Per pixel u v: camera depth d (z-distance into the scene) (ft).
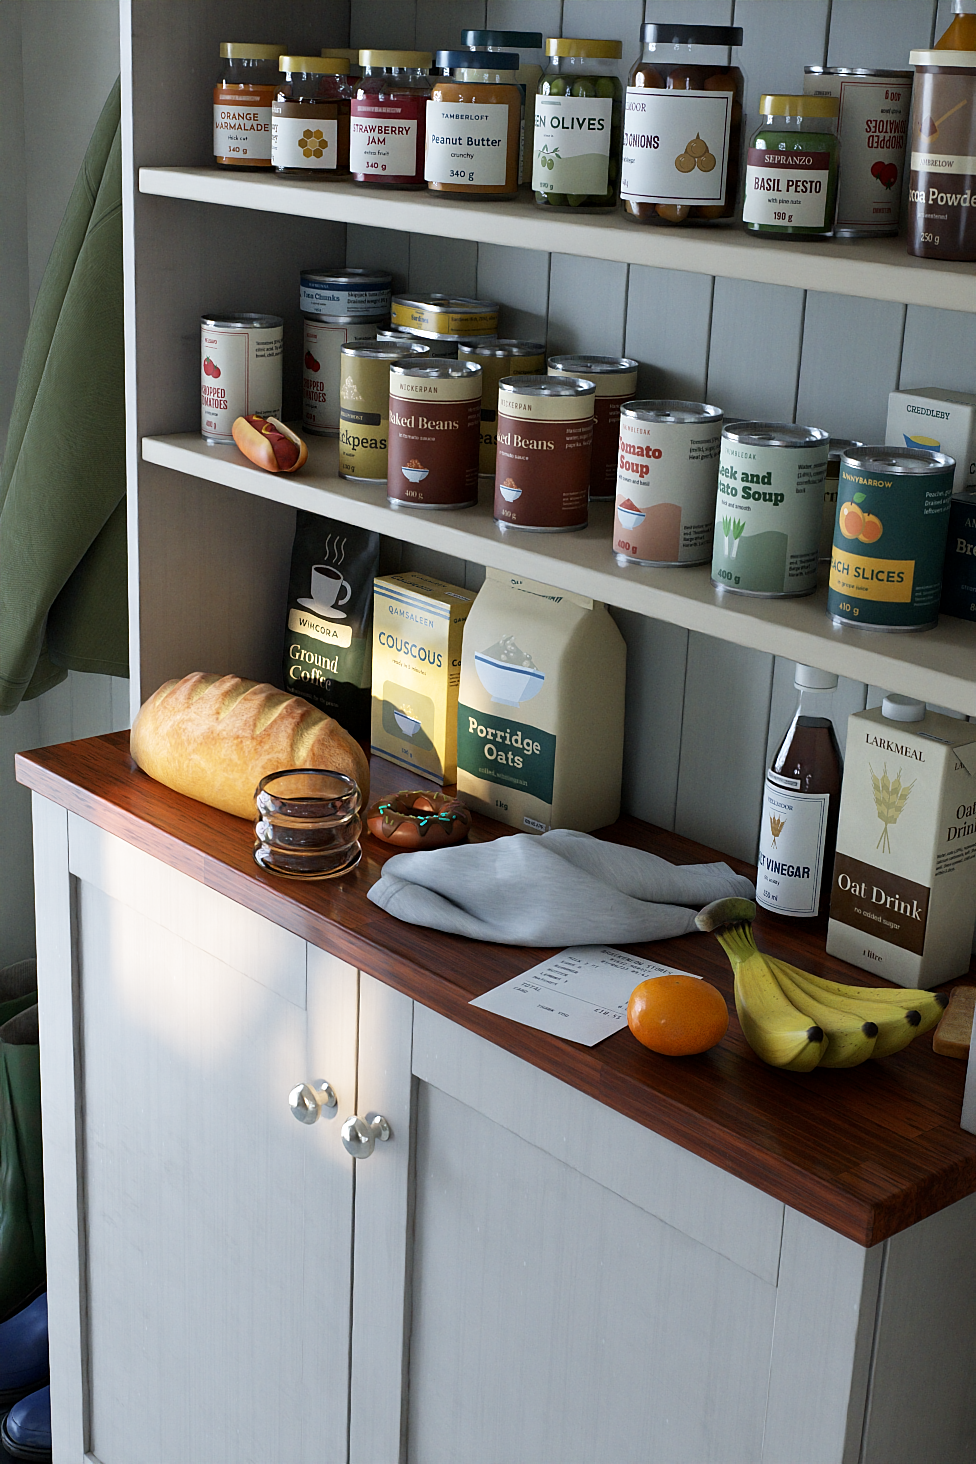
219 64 6.170
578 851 5.355
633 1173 4.666
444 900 5.338
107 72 7.705
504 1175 5.065
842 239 4.665
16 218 8.291
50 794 6.302
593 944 5.221
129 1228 6.570
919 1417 4.490
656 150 4.731
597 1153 4.747
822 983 4.747
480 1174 5.137
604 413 5.613
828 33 5.104
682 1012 4.568
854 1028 4.430
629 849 5.422
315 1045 5.536
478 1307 5.245
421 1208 5.353
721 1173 4.451
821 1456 4.379
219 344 6.169
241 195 5.724
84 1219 6.792
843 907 5.156
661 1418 4.788
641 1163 4.640
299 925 5.418
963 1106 4.386
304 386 6.467
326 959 5.424
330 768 5.860
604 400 5.601
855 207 4.706
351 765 5.907
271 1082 5.784
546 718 5.799
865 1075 4.618
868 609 4.515
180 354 6.345
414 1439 5.572
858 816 5.065
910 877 4.976
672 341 5.666
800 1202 4.233
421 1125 5.286
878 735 4.972
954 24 4.598
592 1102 4.728
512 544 5.171
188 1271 6.334
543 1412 5.121
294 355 6.627
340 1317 5.689
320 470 5.947
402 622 6.302
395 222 5.259
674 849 5.871
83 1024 6.552
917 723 4.980
